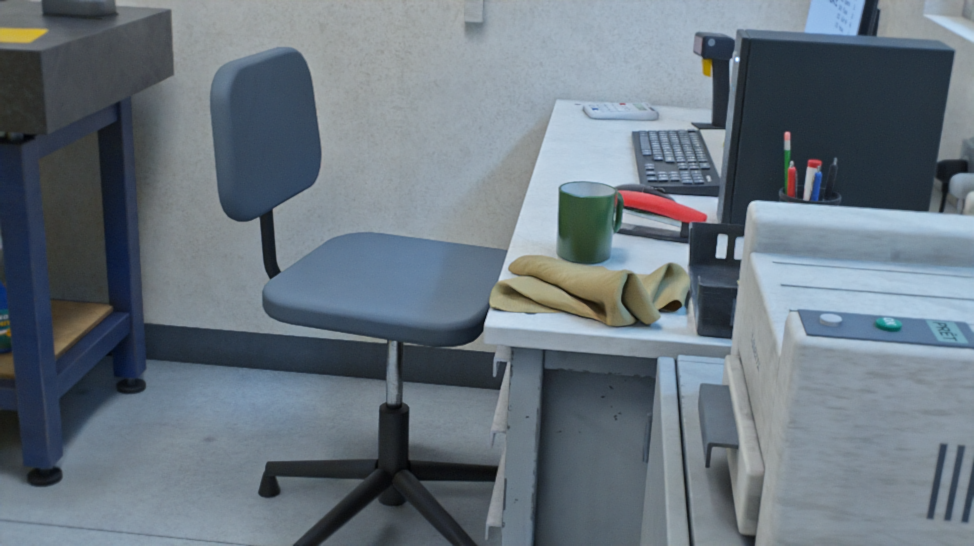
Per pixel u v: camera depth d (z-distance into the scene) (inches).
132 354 111.15
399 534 91.39
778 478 33.81
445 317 78.71
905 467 33.15
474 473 94.33
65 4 96.61
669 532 38.50
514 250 64.91
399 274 86.31
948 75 64.69
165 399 111.74
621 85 106.03
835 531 34.02
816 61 65.24
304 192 112.64
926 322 33.65
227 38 108.69
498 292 57.16
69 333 103.36
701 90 105.38
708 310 53.62
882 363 32.24
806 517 33.98
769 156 67.20
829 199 64.35
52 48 83.37
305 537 85.03
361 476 92.60
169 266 116.69
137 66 98.38
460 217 111.70
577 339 54.19
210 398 112.34
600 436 58.76
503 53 106.30
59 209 116.05
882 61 64.84
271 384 115.82
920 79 64.93
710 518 39.18
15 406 94.22
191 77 110.26
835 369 32.45
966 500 33.24
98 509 92.96
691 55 104.50
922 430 32.74
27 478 96.13
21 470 98.15
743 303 44.73
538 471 59.77
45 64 82.52
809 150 66.84
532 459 57.74
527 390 56.59
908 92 65.22
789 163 64.23
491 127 108.59
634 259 64.32
